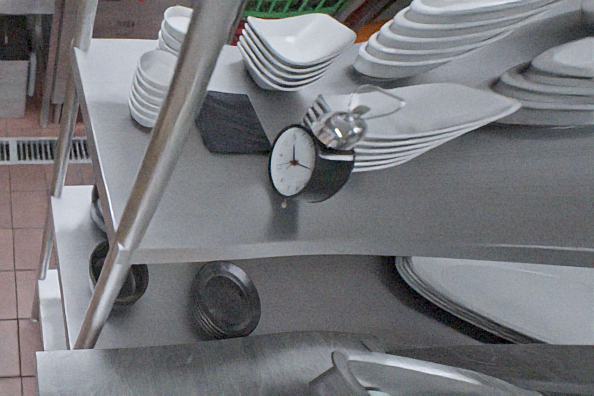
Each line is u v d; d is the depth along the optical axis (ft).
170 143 1.359
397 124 1.989
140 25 6.214
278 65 2.257
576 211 1.972
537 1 2.279
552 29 2.657
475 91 1.932
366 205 1.976
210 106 2.342
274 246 1.852
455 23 2.337
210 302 2.984
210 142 2.166
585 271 3.290
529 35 2.652
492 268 3.297
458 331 3.088
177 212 1.918
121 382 2.286
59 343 4.279
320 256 3.373
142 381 2.290
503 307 3.131
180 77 1.209
